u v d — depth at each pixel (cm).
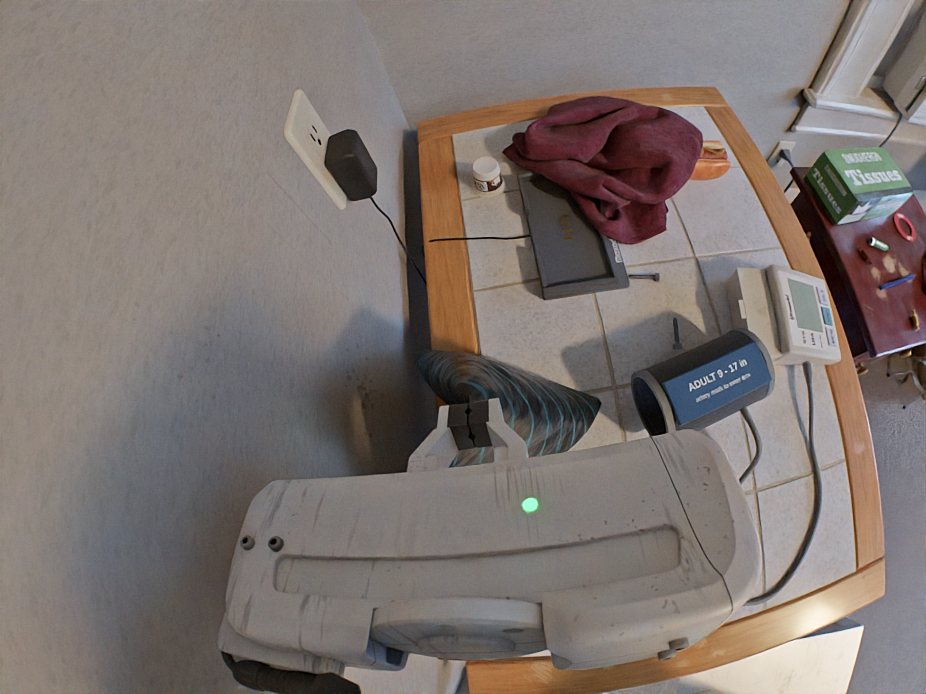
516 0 49.3
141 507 11.5
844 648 28.8
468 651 10.1
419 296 64.3
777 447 37.4
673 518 10.6
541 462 13.8
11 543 5.7
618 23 53.0
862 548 30.4
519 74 65.0
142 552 10.8
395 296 51.0
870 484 32.5
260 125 22.9
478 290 50.7
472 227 53.6
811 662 29.8
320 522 13.5
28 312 7.8
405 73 62.4
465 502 13.1
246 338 20.5
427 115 73.3
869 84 54.8
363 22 49.5
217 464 16.5
